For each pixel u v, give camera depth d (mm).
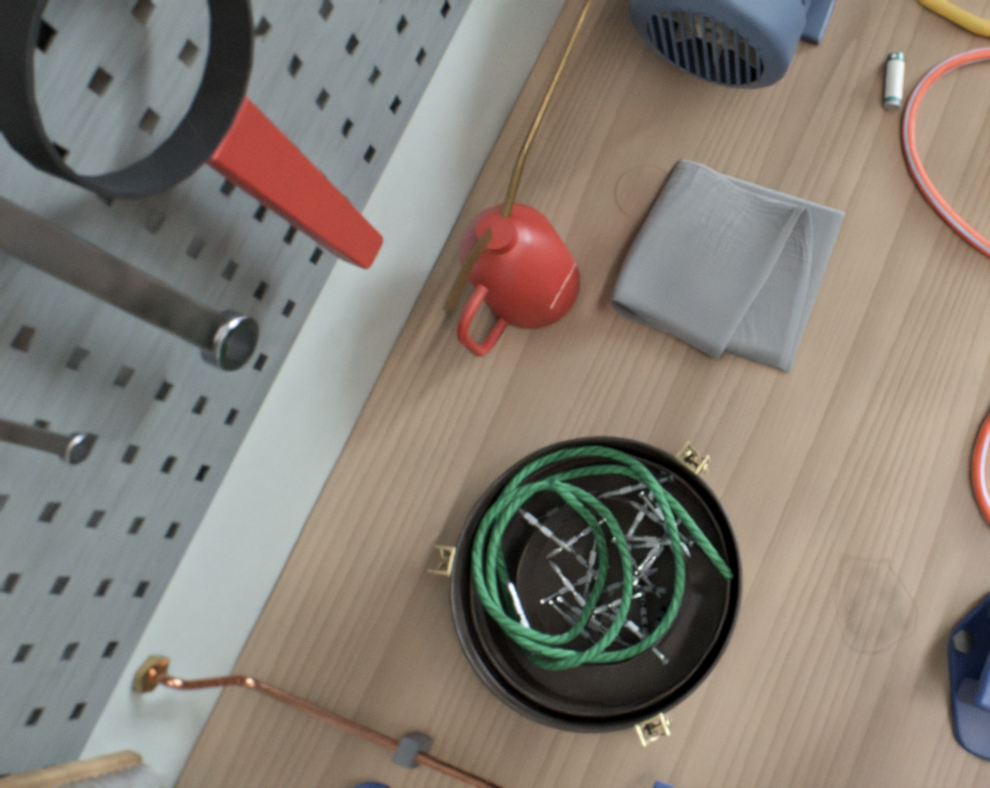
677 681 793
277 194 541
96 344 527
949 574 850
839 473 868
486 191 920
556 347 891
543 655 837
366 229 631
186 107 524
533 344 891
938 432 875
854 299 899
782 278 897
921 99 930
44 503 535
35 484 524
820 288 901
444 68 796
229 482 729
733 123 933
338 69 635
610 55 947
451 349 890
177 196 543
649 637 782
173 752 799
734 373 886
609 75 943
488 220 782
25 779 553
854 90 940
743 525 859
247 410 682
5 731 574
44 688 592
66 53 444
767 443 873
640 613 843
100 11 453
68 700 617
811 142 929
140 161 476
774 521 860
